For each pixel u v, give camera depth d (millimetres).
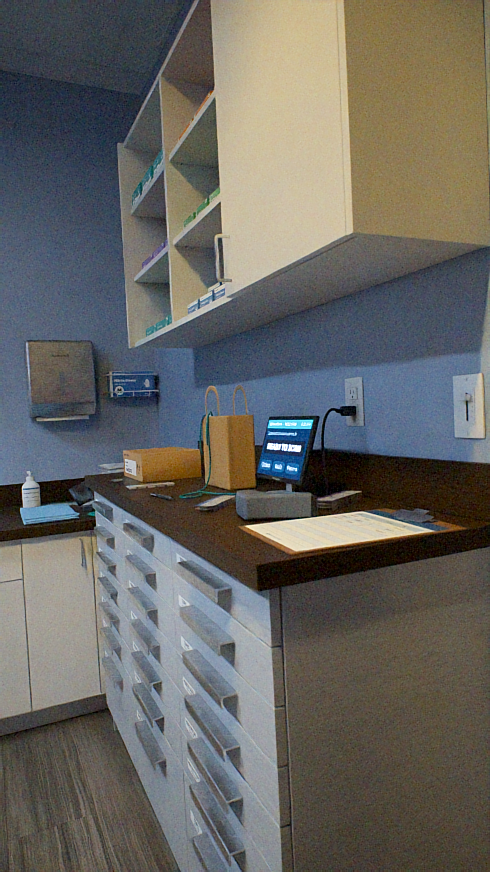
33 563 2102
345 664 868
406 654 915
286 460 1342
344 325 1380
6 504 2598
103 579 1954
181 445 2583
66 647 2155
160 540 1317
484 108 962
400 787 915
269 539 930
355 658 875
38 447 2669
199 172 1759
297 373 1598
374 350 1281
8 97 2590
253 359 1849
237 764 965
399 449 1225
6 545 2063
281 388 1689
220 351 2098
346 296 1365
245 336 1894
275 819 840
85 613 2181
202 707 1074
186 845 1278
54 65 2569
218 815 1036
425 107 911
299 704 836
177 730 1287
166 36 2403
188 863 1276
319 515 1129
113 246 2794
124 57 2537
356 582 873
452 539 937
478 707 981
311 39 928
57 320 2694
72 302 2720
